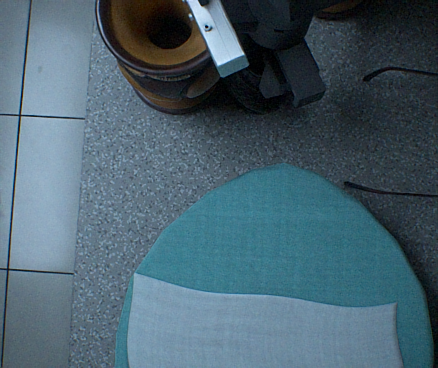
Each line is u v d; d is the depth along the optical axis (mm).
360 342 885
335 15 986
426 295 967
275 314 888
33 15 1929
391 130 984
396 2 998
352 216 898
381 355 884
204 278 892
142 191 978
